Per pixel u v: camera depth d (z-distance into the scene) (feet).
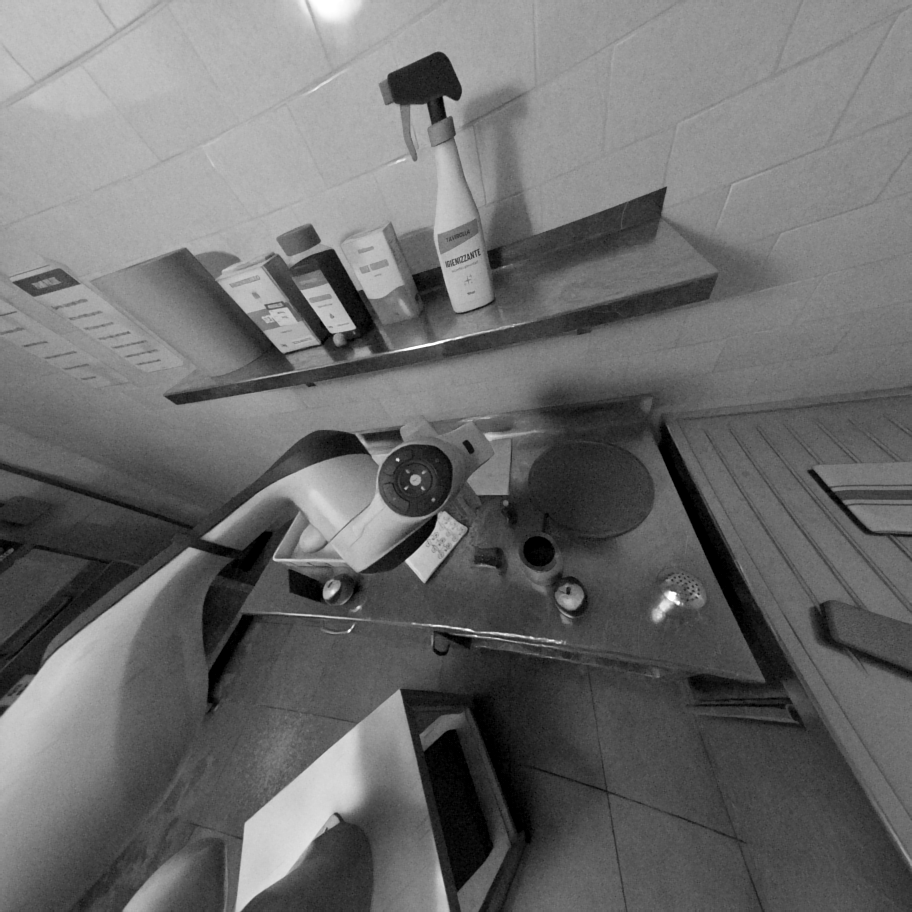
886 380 2.501
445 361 2.831
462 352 1.729
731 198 1.767
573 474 2.792
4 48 1.816
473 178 1.810
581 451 2.975
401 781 2.207
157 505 6.179
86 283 2.775
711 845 3.154
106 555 5.567
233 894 3.954
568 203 1.838
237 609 5.651
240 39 1.604
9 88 1.924
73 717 0.651
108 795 0.637
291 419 3.882
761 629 1.889
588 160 1.702
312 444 0.982
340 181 1.917
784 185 1.721
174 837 4.461
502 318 1.637
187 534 0.841
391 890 1.960
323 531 0.995
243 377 2.215
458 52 1.510
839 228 1.839
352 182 1.910
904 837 1.391
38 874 0.591
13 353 3.612
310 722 4.716
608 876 3.199
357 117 1.708
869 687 1.633
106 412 4.294
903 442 2.283
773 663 1.841
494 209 1.902
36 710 0.652
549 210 1.872
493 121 1.642
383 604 2.571
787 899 2.376
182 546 0.827
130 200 2.215
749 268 2.001
